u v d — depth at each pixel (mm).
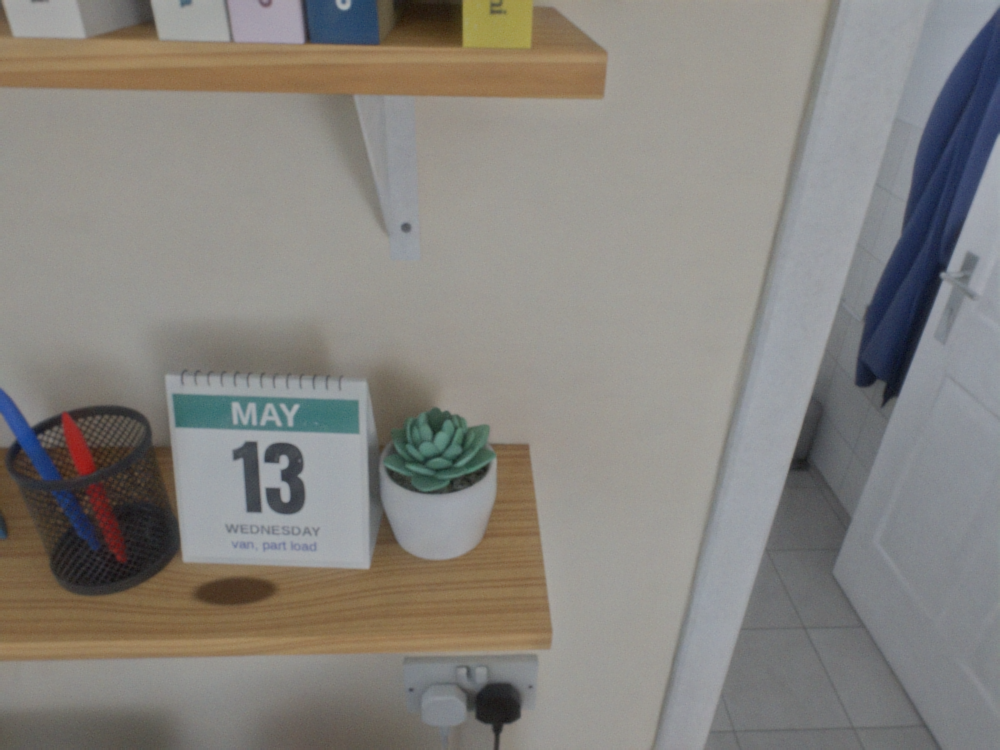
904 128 2111
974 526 1594
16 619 453
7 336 549
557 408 607
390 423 608
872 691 1848
